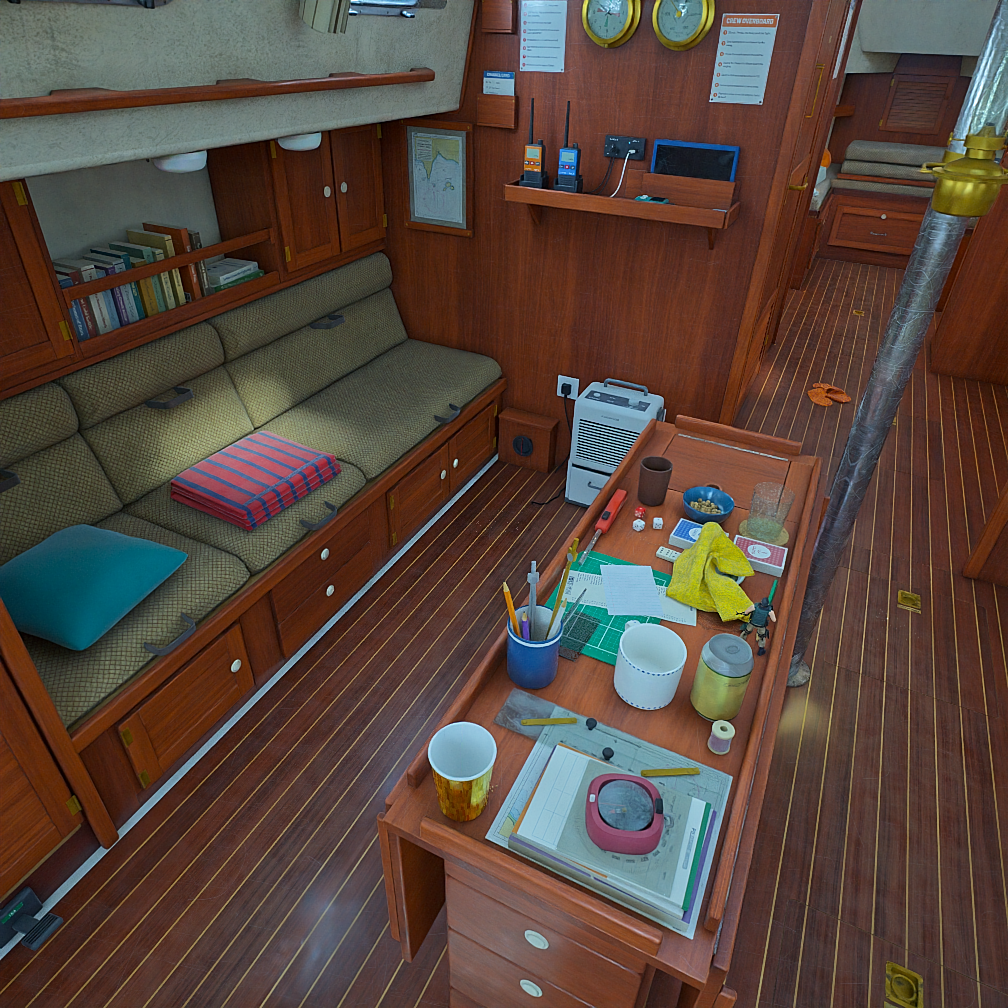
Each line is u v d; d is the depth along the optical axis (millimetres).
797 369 3840
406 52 1994
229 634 1710
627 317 2479
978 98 1211
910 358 1460
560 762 856
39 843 1368
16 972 1336
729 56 1970
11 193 1499
